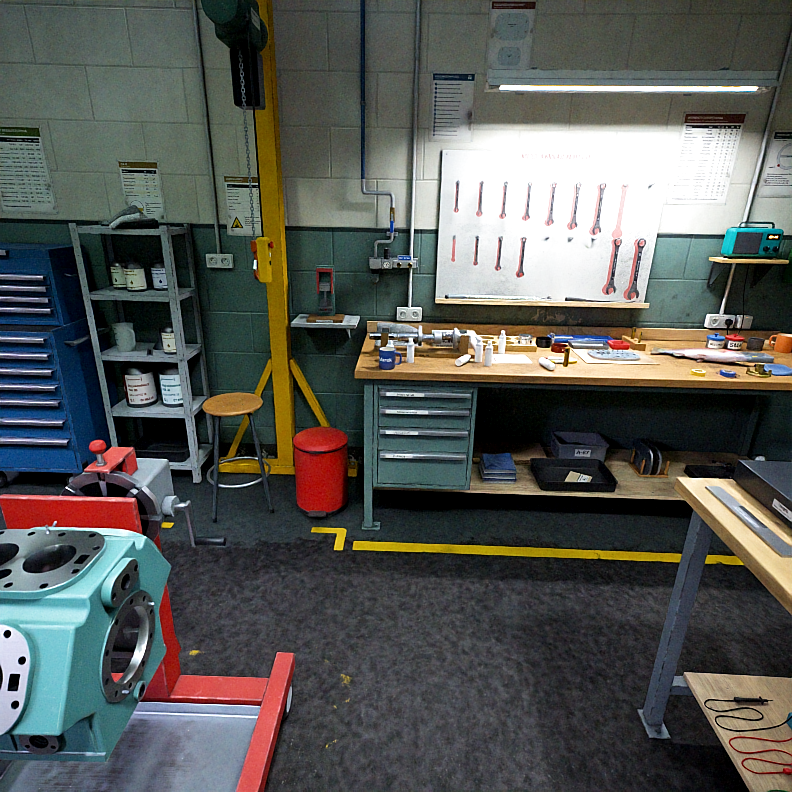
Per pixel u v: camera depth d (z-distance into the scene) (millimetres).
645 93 2642
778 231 2729
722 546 2684
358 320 3013
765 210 2816
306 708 1786
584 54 2592
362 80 2611
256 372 3230
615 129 2701
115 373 3262
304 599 2265
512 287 2981
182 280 3044
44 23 2622
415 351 2653
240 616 2168
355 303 3059
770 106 2647
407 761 1626
